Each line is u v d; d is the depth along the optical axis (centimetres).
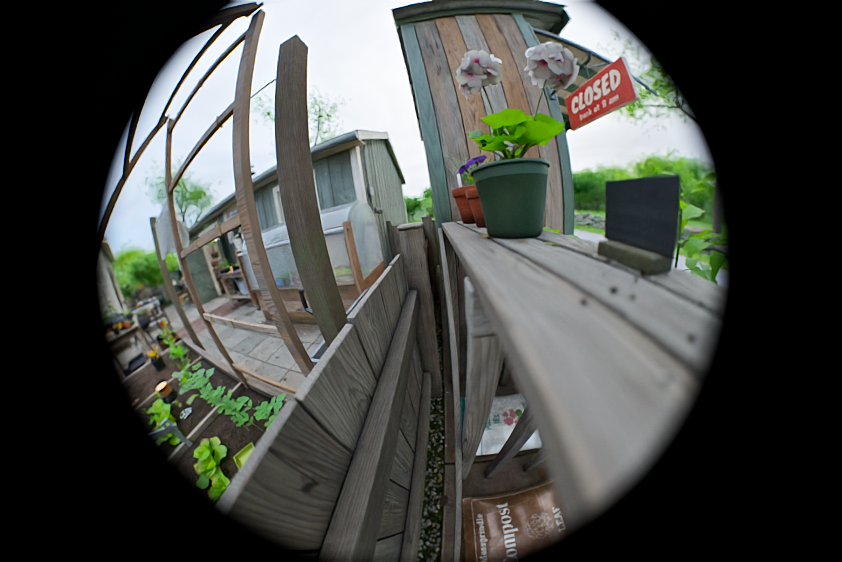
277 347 148.6
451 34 43.8
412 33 45.0
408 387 51.1
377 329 34.1
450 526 22.1
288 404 10.9
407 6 34.1
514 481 34.4
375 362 30.3
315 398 13.7
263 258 25.3
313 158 207.3
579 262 10.8
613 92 19.7
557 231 35.5
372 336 31.2
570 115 42.4
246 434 28.2
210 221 281.4
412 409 51.4
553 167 59.3
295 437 9.4
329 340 39.0
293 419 10.1
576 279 8.5
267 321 205.3
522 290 8.9
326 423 13.7
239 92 15.2
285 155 27.0
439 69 52.3
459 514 16.1
